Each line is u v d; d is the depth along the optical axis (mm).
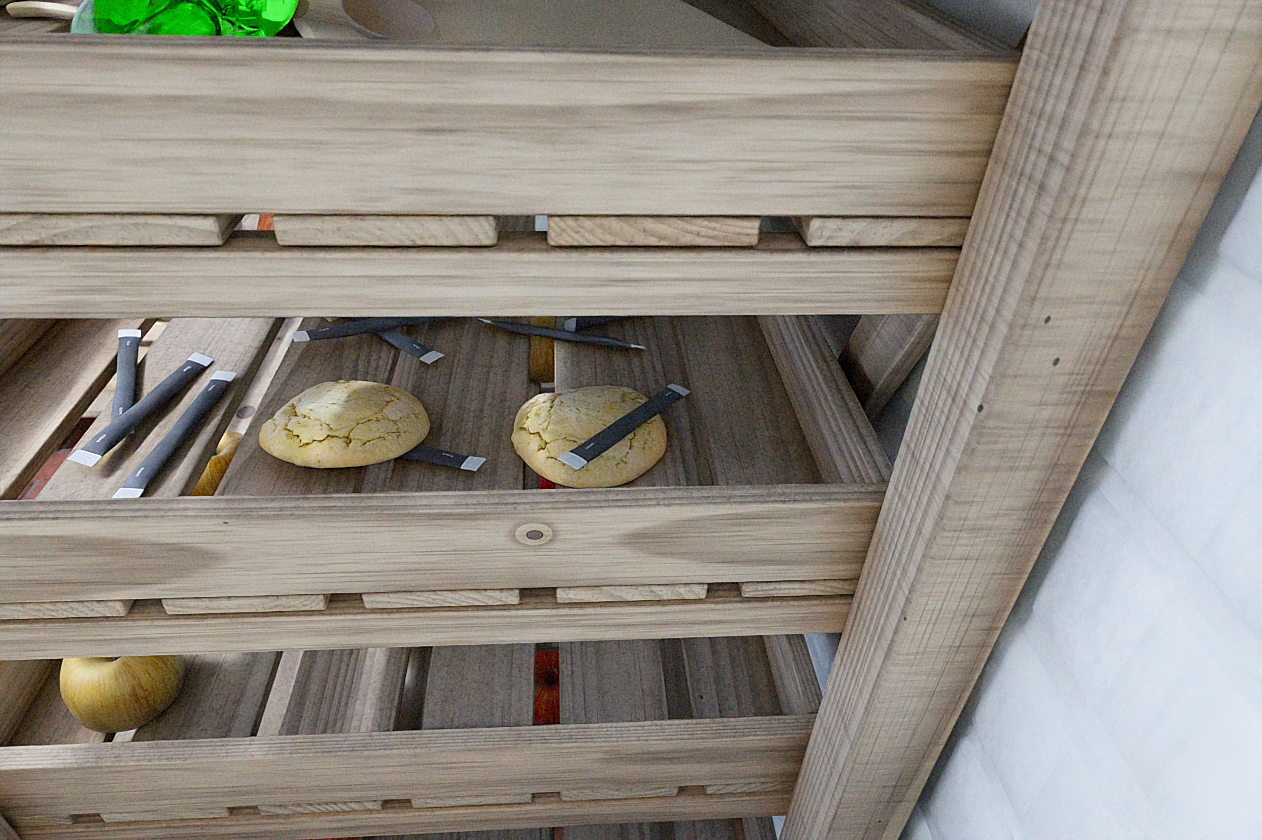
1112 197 207
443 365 494
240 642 356
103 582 333
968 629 313
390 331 512
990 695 342
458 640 365
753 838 582
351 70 221
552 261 256
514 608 358
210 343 506
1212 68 189
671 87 229
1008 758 328
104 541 319
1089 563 276
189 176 235
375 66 221
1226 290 222
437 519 324
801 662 478
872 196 253
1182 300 234
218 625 349
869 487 341
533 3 425
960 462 263
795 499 334
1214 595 227
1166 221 213
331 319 516
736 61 226
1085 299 225
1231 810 219
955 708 346
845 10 374
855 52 233
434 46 223
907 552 303
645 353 513
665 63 225
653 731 436
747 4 562
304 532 323
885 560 324
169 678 475
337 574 339
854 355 437
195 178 236
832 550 350
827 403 407
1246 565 213
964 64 231
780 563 352
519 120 232
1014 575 295
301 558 332
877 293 270
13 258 244
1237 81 191
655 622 367
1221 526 221
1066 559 289
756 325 546
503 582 348
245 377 479
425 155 236
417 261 253
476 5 412
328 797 443
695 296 267
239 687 505
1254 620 211
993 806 343
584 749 431
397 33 352
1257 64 189
